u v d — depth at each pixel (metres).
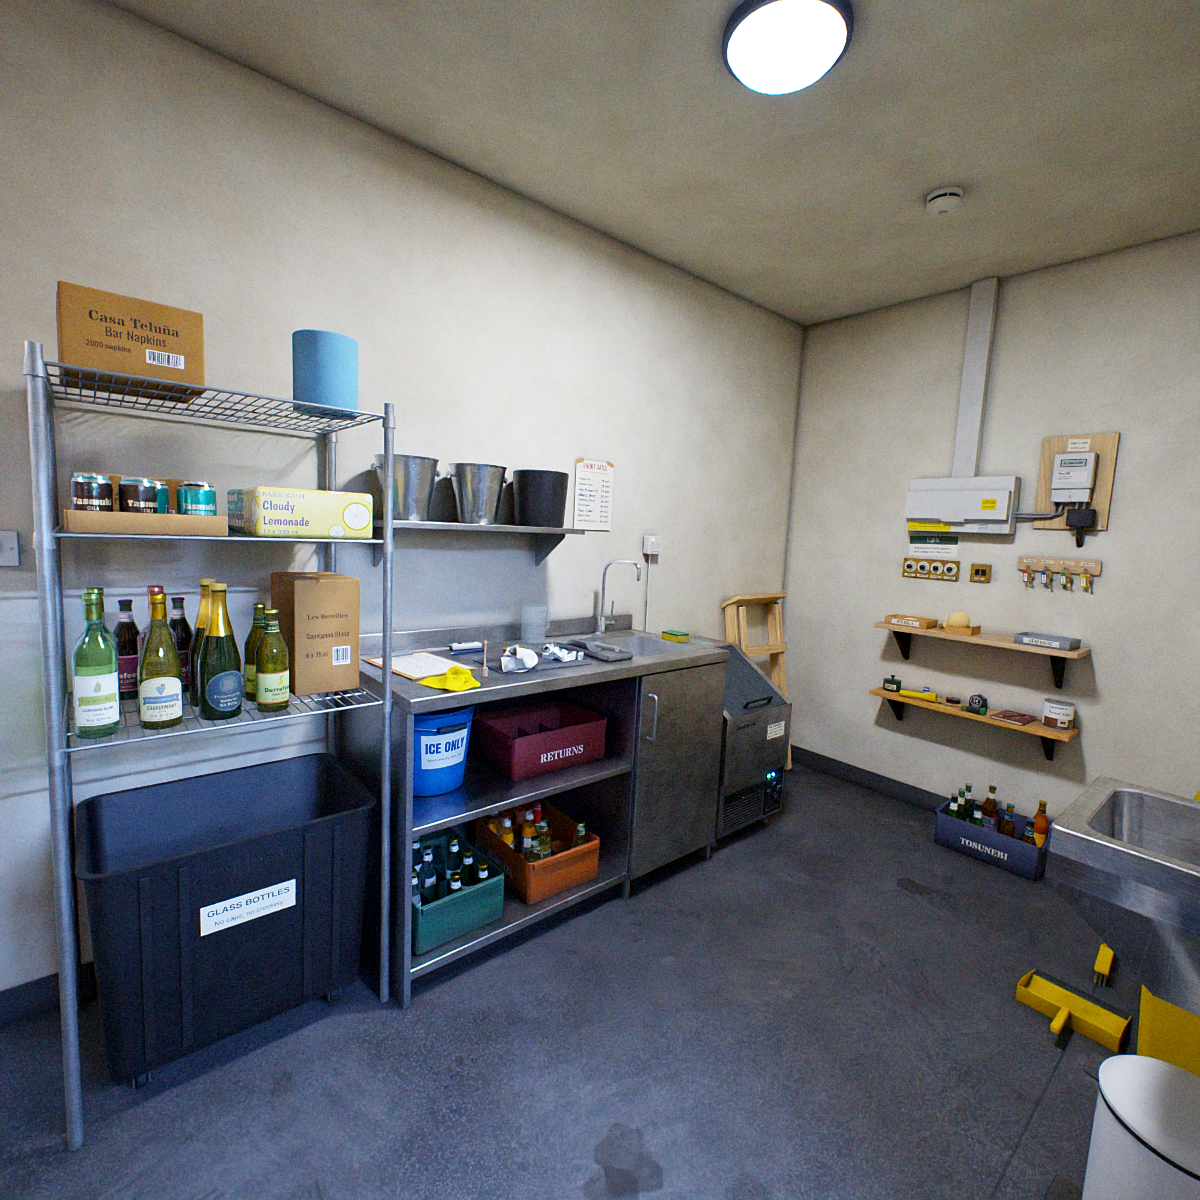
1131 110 1.689
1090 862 1.051
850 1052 1.623
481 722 2.123
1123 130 1.771
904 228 2.383
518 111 1.813
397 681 1.747
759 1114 1.437
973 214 2.259
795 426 3.611
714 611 3.308
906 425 3.136
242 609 1.830
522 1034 1.631
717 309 3.051
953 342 2.955
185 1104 1.396
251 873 1.452
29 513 1.503
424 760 1.832
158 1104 1.393
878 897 2.335
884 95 1.677
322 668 1.652
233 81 1.672
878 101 1.701
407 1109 1.409
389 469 1.557
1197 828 1.205
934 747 3.087
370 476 2.032
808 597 3.596
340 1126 1.362
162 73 1.573
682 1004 1.761
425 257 2.069
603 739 2.225
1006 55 1.521
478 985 1.796
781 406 3.497
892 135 1.841
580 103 1.766
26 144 1.429
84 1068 1.473
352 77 1.705
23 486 1.491
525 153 2.017
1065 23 1.420
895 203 2.210
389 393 2.042
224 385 1.737
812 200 2.216
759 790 2.675
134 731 1.691
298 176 1.798
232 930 1.445
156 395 1.423
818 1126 1.415
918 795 3.150
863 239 2.486
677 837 2.368
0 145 1.403
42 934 1.611
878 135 1.844
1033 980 1.921
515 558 2.440
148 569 1.671
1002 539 2.826
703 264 2.788
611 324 2.624
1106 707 2.558
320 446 1.921
